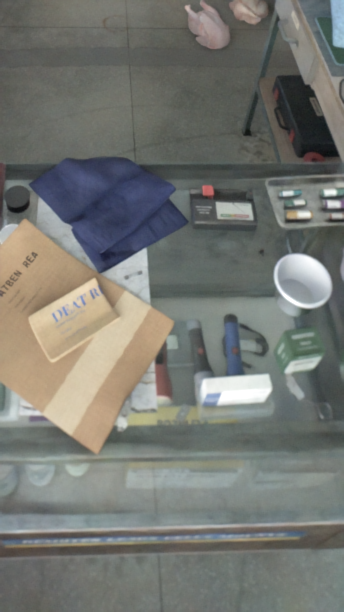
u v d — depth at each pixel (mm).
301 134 1876
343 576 1356
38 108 2455
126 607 1305
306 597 1326
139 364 817
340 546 1304
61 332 846
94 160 1092
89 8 2997
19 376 803
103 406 772
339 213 1012
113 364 818
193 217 984
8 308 863
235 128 2406
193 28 2813
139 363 819
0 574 1340
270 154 2307
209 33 2743
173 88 2573
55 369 812
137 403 785
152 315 873
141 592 1324
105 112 2450
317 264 887
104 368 814
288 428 785
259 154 2305
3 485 1055
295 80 2068
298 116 1936
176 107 2485
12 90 2530
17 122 2392
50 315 859
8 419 996
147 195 1008
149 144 2326
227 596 1324
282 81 2062
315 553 1386
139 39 2822
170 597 1319
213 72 2660
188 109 2479
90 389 792
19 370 809
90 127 2384
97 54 2728
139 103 2496
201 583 1339
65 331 847
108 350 833
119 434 773
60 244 961
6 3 3006
